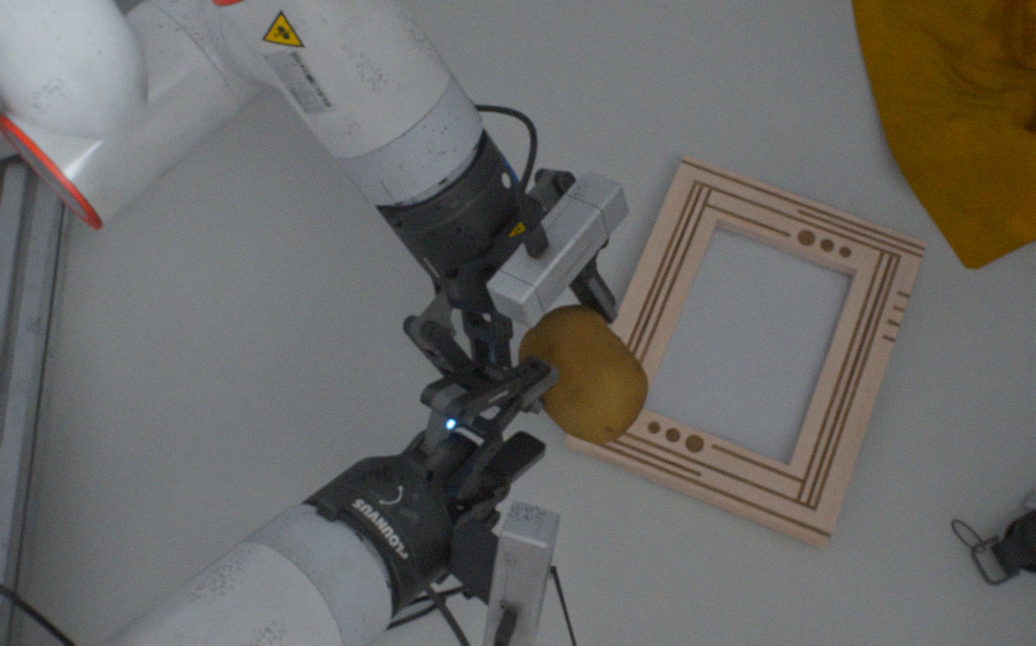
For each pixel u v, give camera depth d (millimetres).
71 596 850
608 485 886
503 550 620
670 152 985
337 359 917
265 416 900
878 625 853
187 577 857
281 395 906
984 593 863
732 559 868
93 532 867
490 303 731
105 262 942
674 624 851
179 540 866
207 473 884
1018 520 861
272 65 630
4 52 612
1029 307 942
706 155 985
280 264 944
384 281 940
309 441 893
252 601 569
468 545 648
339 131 648
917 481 891
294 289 936
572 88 1005
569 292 940
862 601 859
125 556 861
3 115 668
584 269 776
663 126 994
